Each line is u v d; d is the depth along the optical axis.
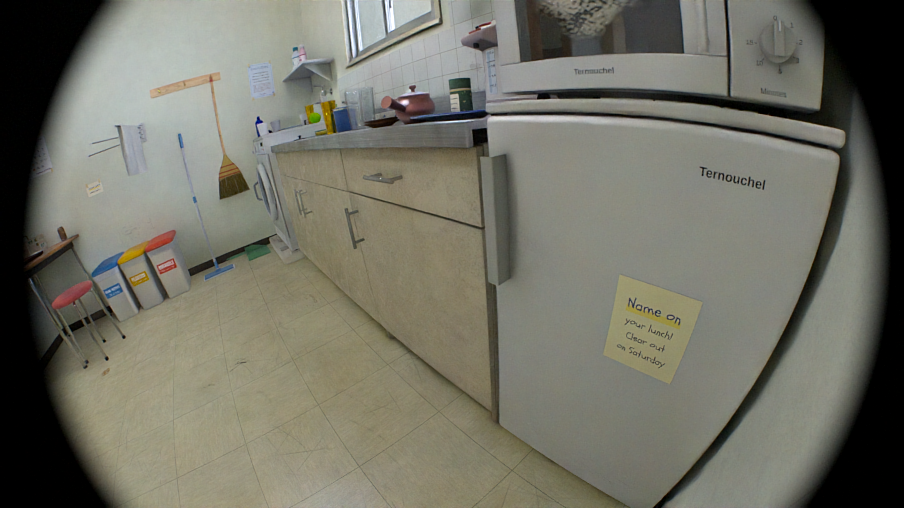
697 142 0.257
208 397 0.935
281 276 1.872
